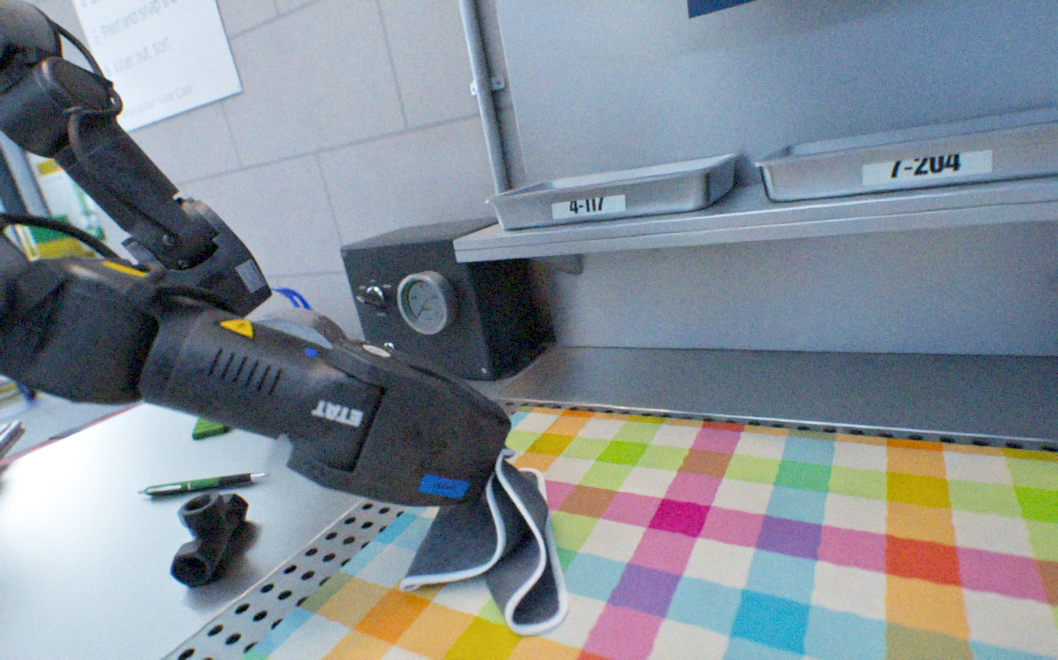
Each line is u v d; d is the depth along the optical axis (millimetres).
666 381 634
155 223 511
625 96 643
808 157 438
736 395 574
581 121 678
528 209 578
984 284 542
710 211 494
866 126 545
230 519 484
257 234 1112
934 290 563
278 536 481
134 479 636
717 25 576
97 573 476
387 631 359
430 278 680
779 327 647
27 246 4488
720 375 624
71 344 308
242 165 1065
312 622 378
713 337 688
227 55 984
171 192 575
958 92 504
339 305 1065
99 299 310
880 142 524
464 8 725
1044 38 467
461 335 720
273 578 430
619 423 561
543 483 480
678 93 616
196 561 453
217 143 1078
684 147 631
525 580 356
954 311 561
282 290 937
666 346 722
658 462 484
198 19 988
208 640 380
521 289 775
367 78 862
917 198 402
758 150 597
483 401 396
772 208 454
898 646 289
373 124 885
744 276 647
